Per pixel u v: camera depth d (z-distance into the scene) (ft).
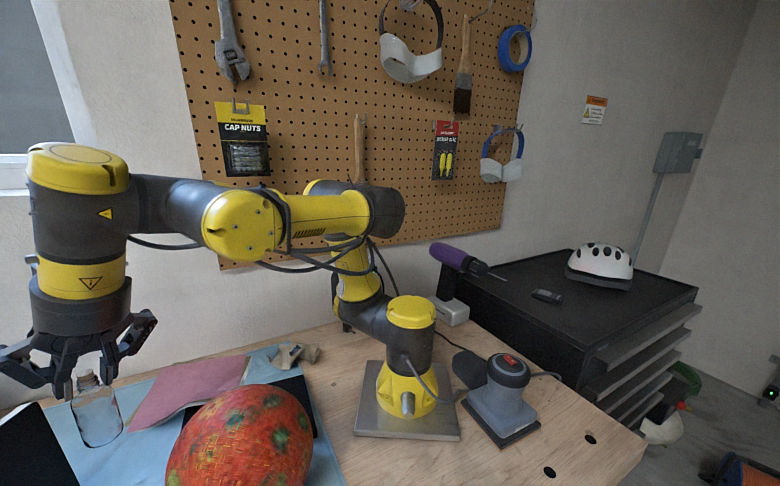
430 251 2.960
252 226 0.837
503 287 3.238
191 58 1.740
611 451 1.700
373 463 1.601
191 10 1.677
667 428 4.557
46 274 0.900
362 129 2.297
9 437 1.132
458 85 2.576
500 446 1.675
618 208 5.057
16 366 0.972
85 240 0.882
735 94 5.625
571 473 1.578
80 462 1.562
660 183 5.293
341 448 1.675
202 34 1.731
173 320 2.195
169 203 0.961
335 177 2.385
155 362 2.223
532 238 4.099
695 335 6.644
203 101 1.828
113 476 1.501
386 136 2.492
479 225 3.384
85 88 1.623
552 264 3.933
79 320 0.974
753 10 5.254
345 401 1.983
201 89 1.806
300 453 1.248
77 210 0.833
